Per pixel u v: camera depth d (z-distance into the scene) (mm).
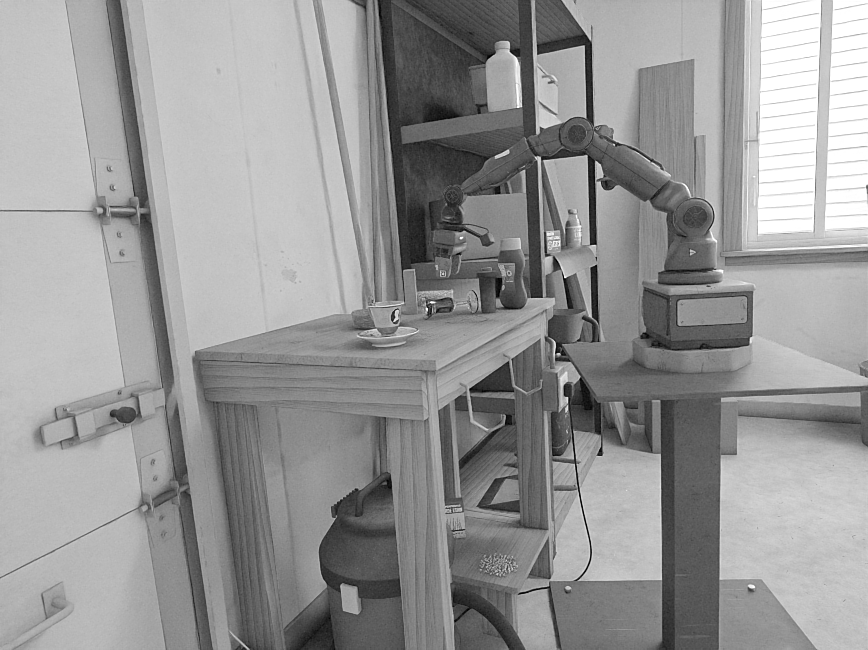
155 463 1067
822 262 2773
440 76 2161
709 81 2863
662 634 1444
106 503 991
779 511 2059
